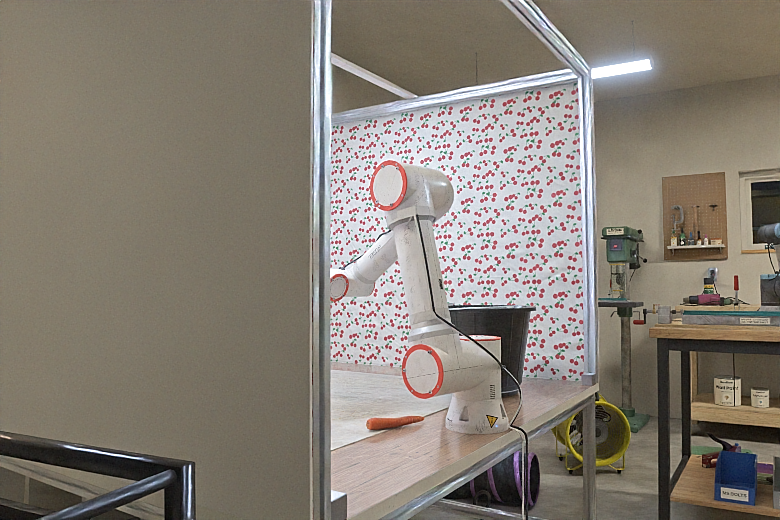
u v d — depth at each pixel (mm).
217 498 902
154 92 1021
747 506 2204
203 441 922
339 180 2717
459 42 3874
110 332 1064
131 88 1058
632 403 4879
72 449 496
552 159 2194
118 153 1071
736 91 4544
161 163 1002
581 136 2101
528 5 1612
